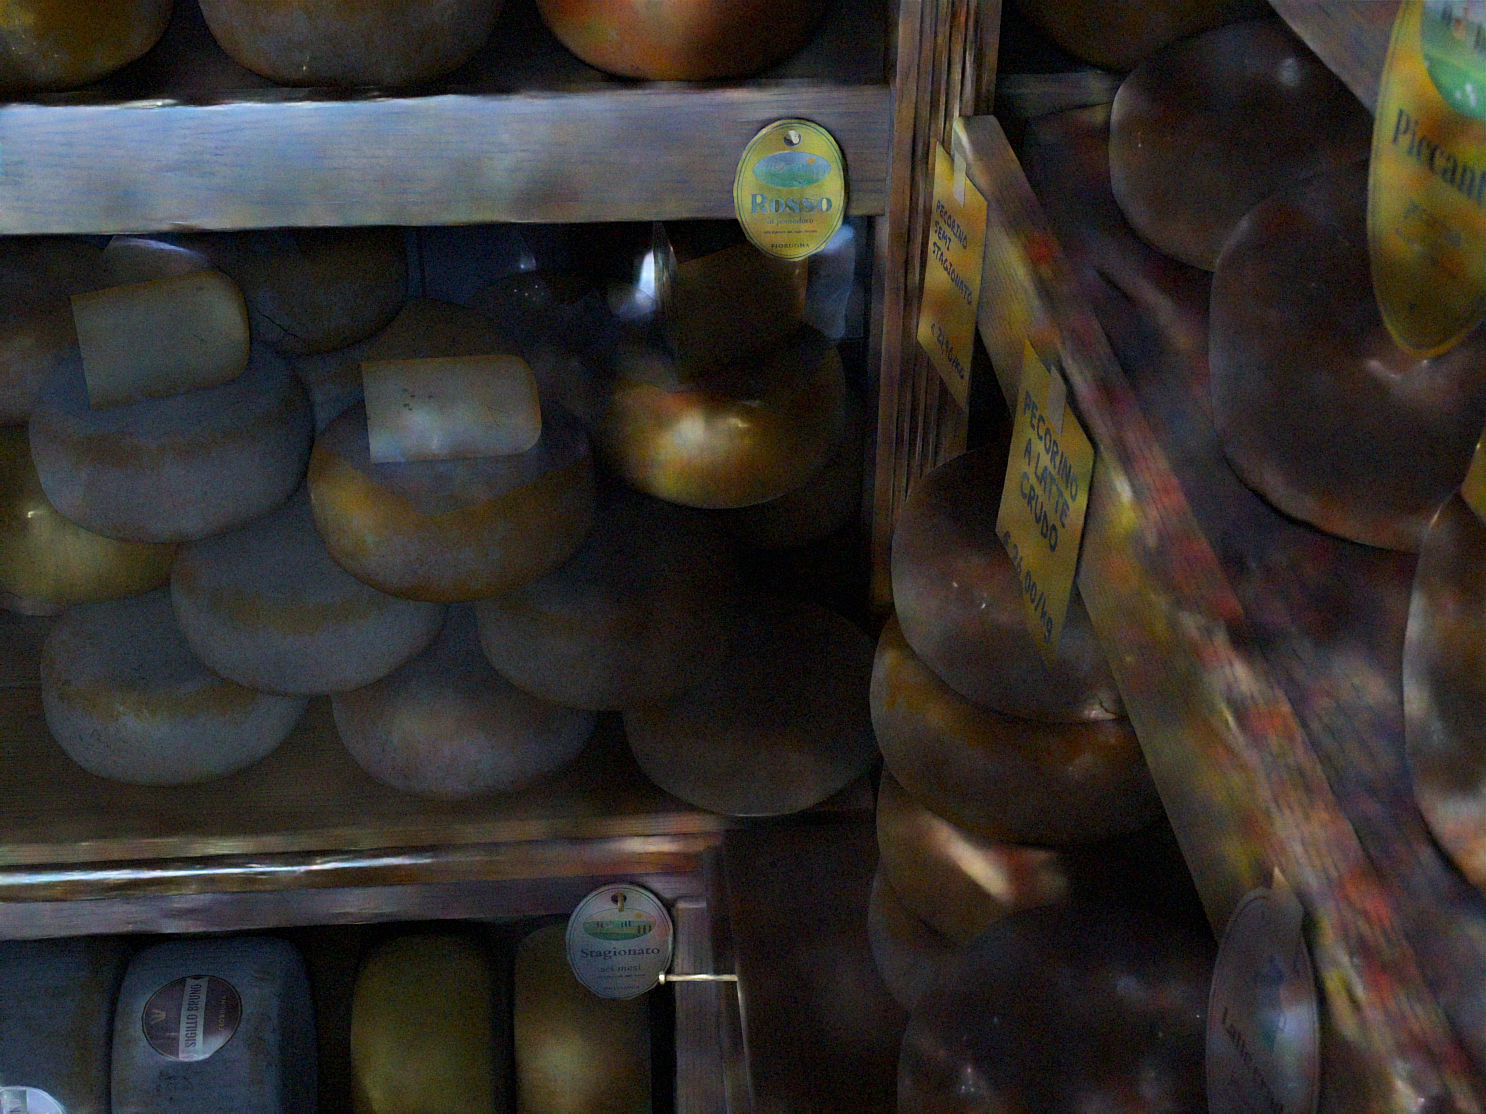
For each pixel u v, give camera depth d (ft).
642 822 3.707
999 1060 2.545
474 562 3.397
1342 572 2.278
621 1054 4.050
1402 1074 1.610
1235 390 2.333
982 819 2.941
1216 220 2.782
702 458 3.641
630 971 3.868
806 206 3.481
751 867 3.585
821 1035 3.257
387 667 3.602
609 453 3.731
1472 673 1.724
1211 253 2.830
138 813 3.689
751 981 3.354
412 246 4.598
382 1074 4.014
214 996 4.051
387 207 3.440
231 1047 4.000
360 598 3.518
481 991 4.136
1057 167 3.260
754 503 3.736
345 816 3.689
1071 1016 2.610
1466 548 1.807
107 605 3.850
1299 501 2.311
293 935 4.878
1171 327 2.785
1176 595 2.167
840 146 3.448
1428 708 1.813
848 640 3.784
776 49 3.470
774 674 3.695
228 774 3.741
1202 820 2.080
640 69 3.443
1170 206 2.822
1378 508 2.243
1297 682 2.134
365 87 3.372
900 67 3.330
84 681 3.662
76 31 3.330
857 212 3.517
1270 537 2.353
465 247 4.610
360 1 3.309
